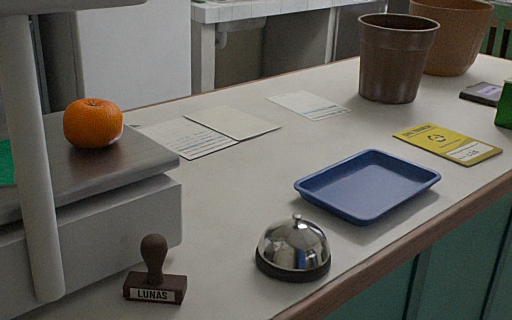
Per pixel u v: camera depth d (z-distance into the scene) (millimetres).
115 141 584
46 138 599
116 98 2211
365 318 827
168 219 580
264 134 940
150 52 2245
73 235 504
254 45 3466
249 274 586
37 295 488
